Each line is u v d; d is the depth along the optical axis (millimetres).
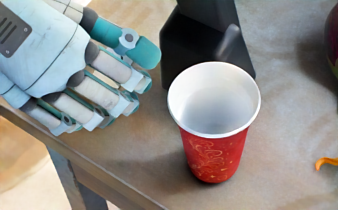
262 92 700
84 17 577
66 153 690
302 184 635
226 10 591
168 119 688
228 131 648
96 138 680
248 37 745
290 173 642
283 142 663
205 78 598
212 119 643
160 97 705
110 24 588
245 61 657
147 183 646
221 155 586
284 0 774
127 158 664
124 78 592
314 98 692
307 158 651
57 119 598
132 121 689
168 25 627
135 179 649
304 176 640
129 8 782
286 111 684
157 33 757
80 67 563
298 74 711
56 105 578
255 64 722
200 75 595
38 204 1604
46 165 1666
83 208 926
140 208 769
